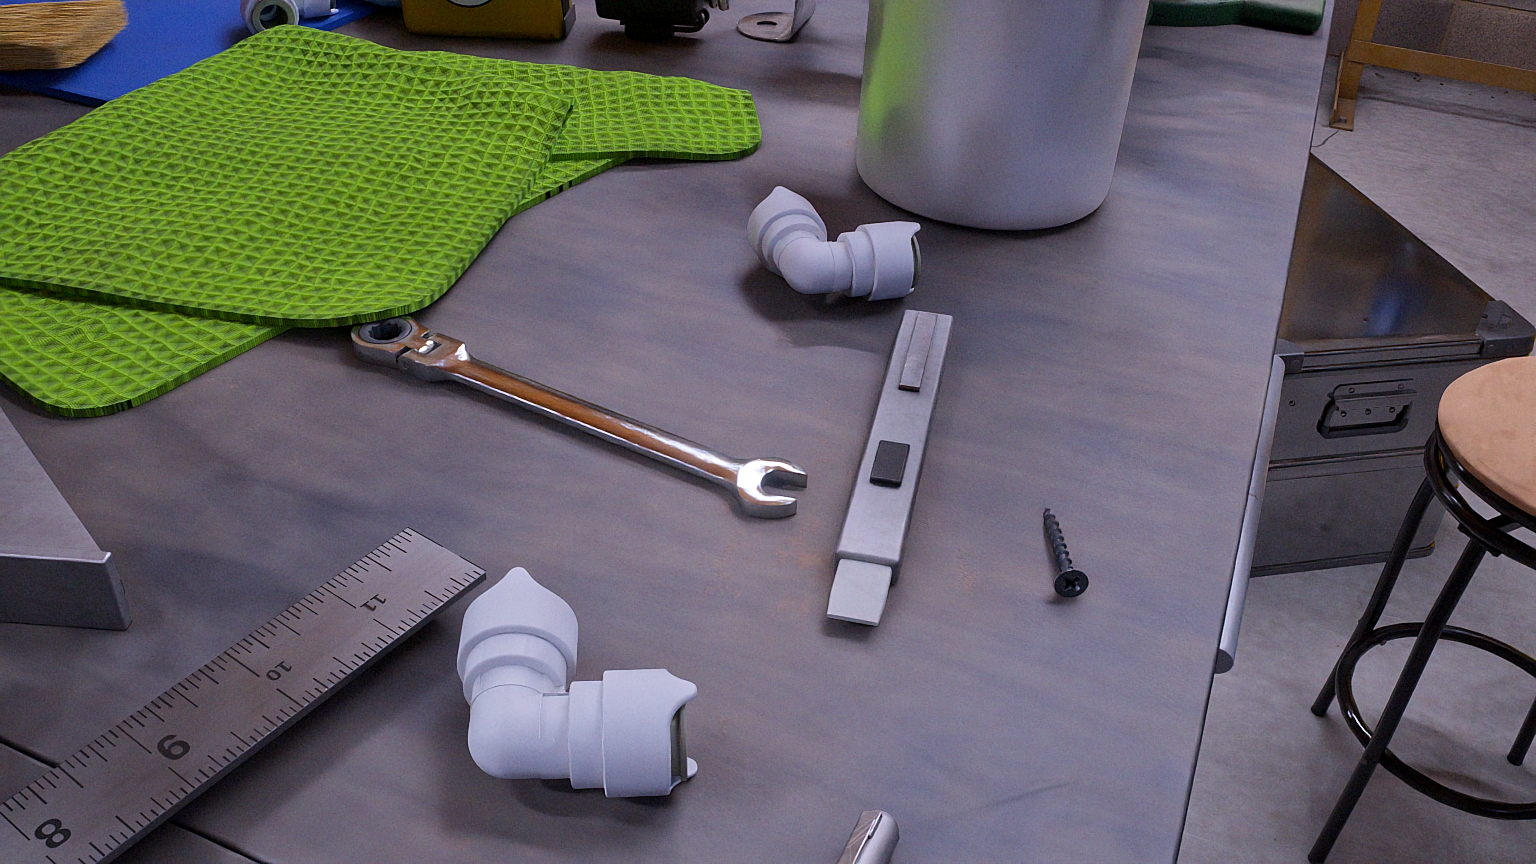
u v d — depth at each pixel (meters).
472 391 0.367
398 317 0.387
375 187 0.456
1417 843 1.332
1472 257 2.447
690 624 0.293
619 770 0.239
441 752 0.260
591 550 0.313
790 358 0.386
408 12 0.602
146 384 0.360
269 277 0.405
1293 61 0.621
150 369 0.366
